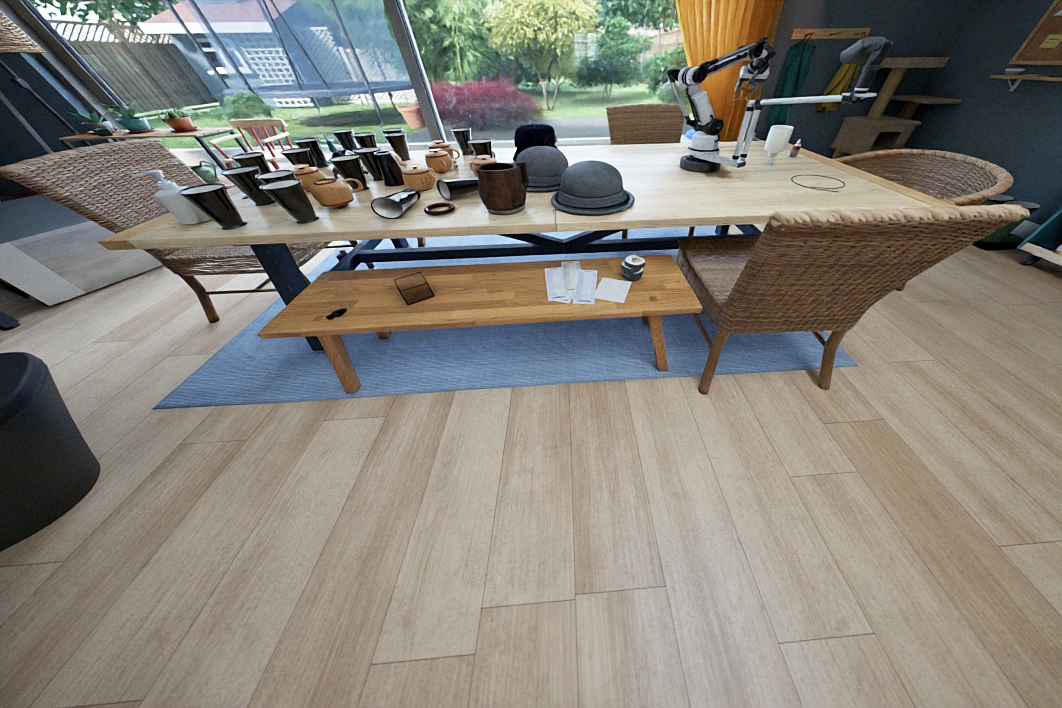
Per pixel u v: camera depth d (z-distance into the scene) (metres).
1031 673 0.623
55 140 2.387
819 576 0.742
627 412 1.090
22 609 0.714
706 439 1.010
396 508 0.866
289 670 0.638
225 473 0.945
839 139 2.690
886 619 0.684
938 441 0.995
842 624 0.679
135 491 0.908
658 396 1.140
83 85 2.271
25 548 0.804
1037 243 1.759
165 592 0.734
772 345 1.327
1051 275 1.720
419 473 0.938
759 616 0.691
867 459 0.954
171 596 0.728
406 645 0.663
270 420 1.083
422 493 0.895
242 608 0.711
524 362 1.270
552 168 1.144
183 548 0.800
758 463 0.949
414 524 0.835
